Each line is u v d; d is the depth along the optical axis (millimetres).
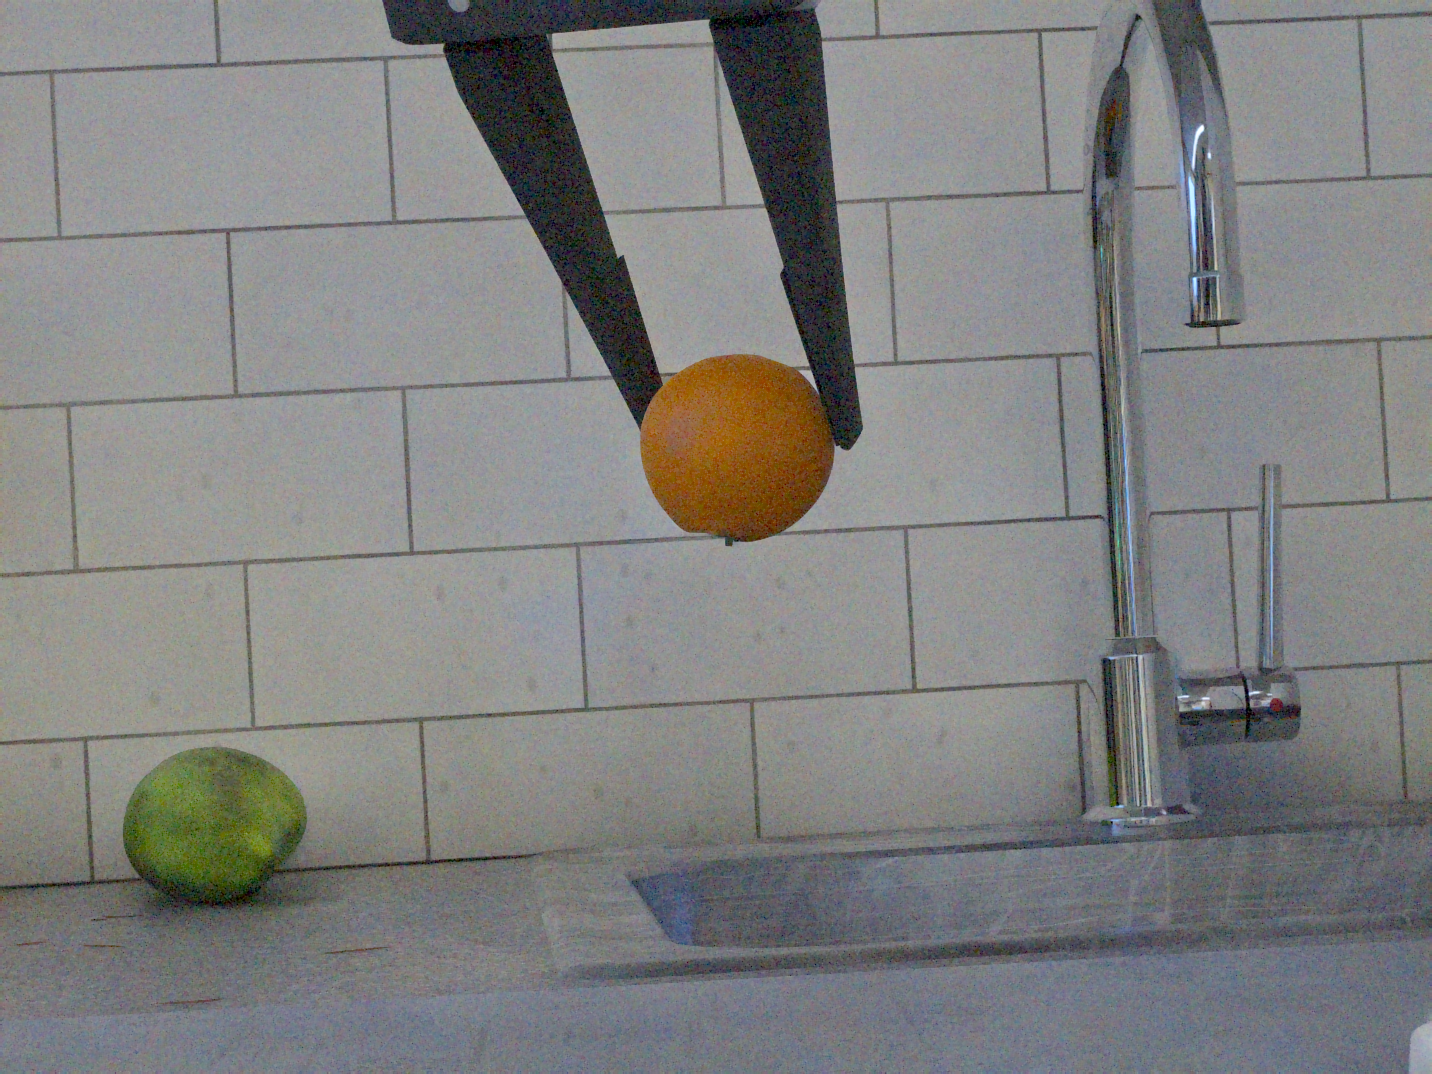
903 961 988
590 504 1510
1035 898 1403
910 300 1524
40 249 1495
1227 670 1458
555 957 1048
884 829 1516
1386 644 1536
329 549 1501
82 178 1497
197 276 1500
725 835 1511
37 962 1134
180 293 1499
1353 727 1534
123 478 1495
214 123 1502
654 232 1516
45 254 1495
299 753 1497
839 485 1519
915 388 1523
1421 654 1537
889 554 1520
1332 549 1535
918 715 1519
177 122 1501
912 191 1525
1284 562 1533
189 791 1342
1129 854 1408
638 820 1508
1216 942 993
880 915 1398
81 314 1495
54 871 1488
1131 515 1451
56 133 1497
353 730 1499
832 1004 625
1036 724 1523
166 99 1501
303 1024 639
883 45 1526
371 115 1507
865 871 1399
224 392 1499
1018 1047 552
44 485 1492
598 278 884
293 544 1500
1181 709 1445
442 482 1505
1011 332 1527
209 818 1320
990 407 1525
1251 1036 549
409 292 1507
